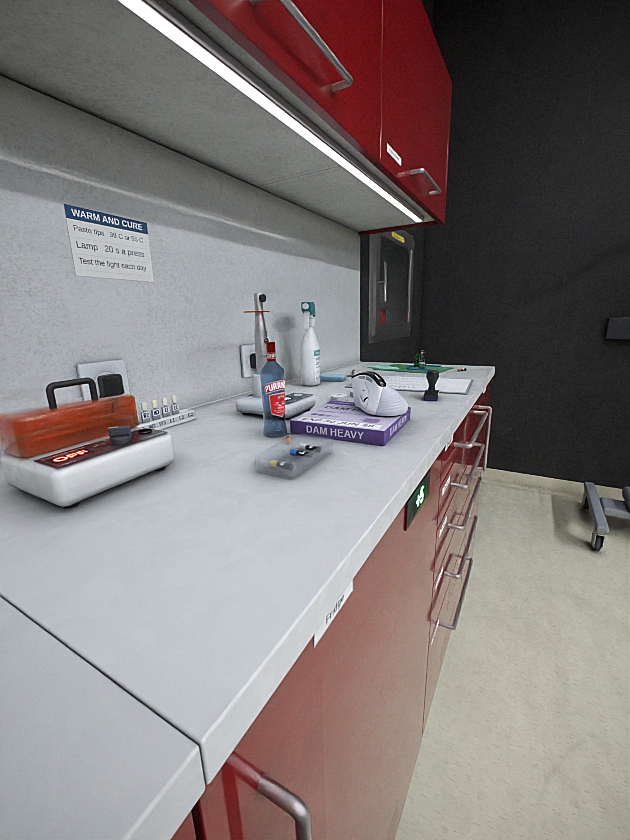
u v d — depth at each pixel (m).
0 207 0.509
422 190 1.073
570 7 1.759
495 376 2.318
